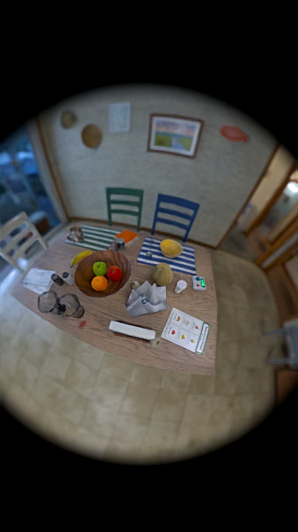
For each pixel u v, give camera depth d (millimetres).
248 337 1047
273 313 1228
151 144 951
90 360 889
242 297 1389
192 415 612
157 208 1005
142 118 715
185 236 1123
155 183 1369
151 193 1508
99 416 589
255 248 2237
